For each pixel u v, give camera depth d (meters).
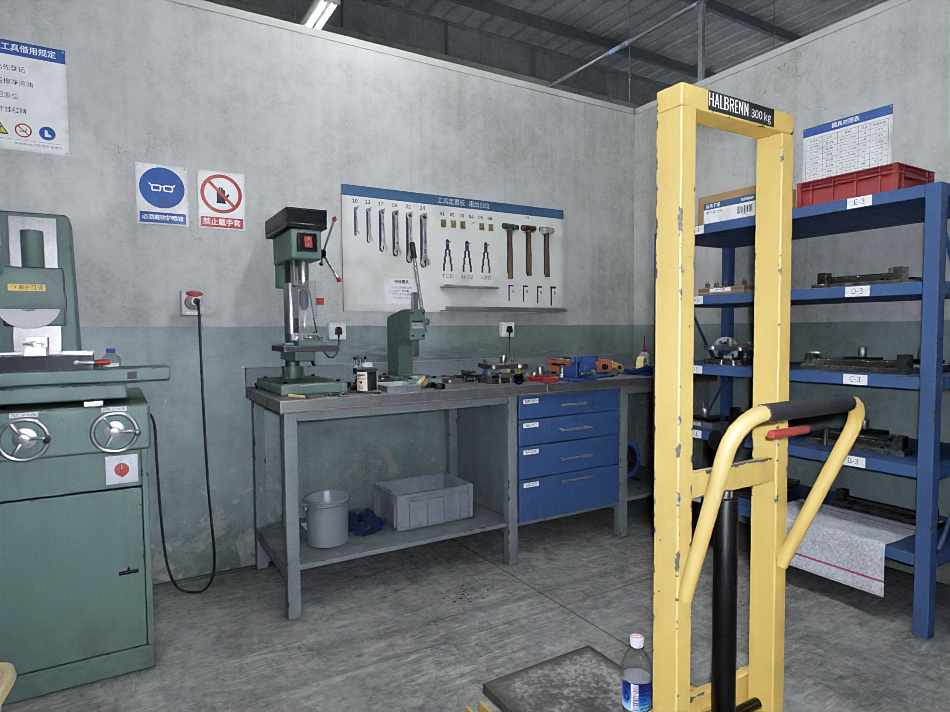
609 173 3.995
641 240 4.079
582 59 8.386
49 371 1.940
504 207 3.560
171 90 2.657
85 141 2.502
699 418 3.105
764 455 1.291
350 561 2.952
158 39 2.623
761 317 1.287
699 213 3.078
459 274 3.421
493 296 3.545
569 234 3.841
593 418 3.130
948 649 2.108
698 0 3.680
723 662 1.220
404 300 3.251
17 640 1.839
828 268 3.023
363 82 3.105
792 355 3.199
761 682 1.316
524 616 2.374
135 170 2.595
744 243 3.279
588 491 3.132
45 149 2.431
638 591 2.591
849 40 2.902
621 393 3.226
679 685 1.136
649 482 3.630
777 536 1.279
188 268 2.720
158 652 2.128
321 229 2.570
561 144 3.780
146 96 2.609
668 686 1.148
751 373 2.734
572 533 3.330
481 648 2.138
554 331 3.810
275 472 2.954
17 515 1.827
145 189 2.617
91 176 2.518
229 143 2.787
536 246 3.691
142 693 1.888
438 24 7.336
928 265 2.129
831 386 3.030
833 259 3.001
